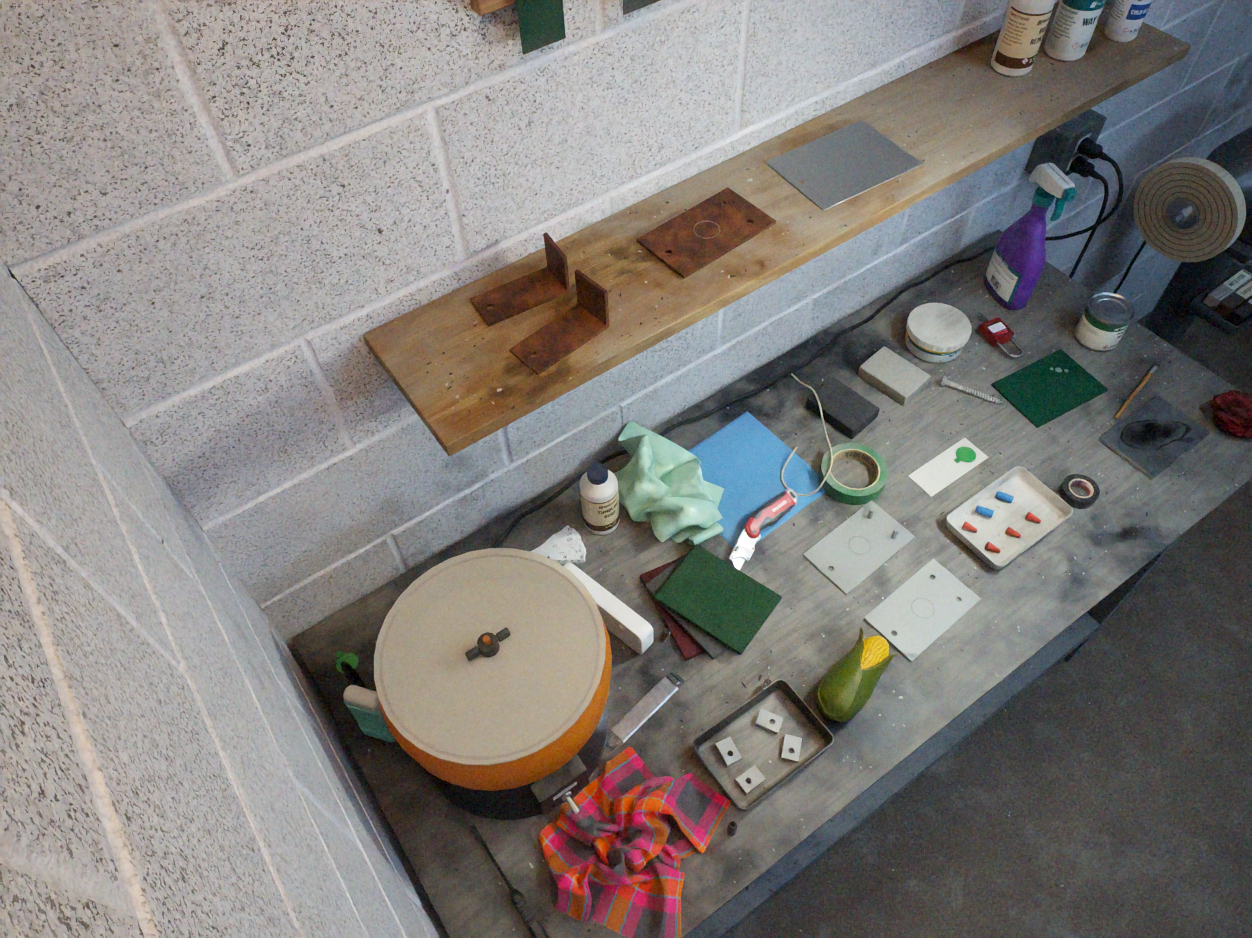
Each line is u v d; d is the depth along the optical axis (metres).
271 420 1.056
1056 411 1.537
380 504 1.274
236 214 0.863
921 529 1.414
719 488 1.468
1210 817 1.981
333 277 0.975
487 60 0.910
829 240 1.118
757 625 1.298
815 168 1.197
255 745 0.640
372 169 0.916
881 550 1.389
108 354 0.881
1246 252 1.870
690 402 1.585
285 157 0.855
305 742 0.914
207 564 0.958
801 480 1.476
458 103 0.923
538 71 0.954
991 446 1.503
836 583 1.358
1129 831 1.970
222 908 0.368
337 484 1.195
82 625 0.401
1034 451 1.494
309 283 0.962
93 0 0.683
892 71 1.302
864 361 1.623
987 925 1.872
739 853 1.145
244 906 0.399
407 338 1.042
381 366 1.101
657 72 1.049
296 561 1.249
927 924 1.877
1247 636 2.224
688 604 1.322
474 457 1.329
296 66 0.803
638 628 1.266
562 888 1.098
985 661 1.283
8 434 0.463
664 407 1.545
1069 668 2.192
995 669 1.276
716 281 1.080
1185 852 1.941
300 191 0.886
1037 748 2.082
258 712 0.735
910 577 1.365
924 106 1.273
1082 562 1.371
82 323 0.845
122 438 0.870
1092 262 2.283
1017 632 1.307
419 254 1.022
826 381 1.598
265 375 1.008
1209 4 1.738
